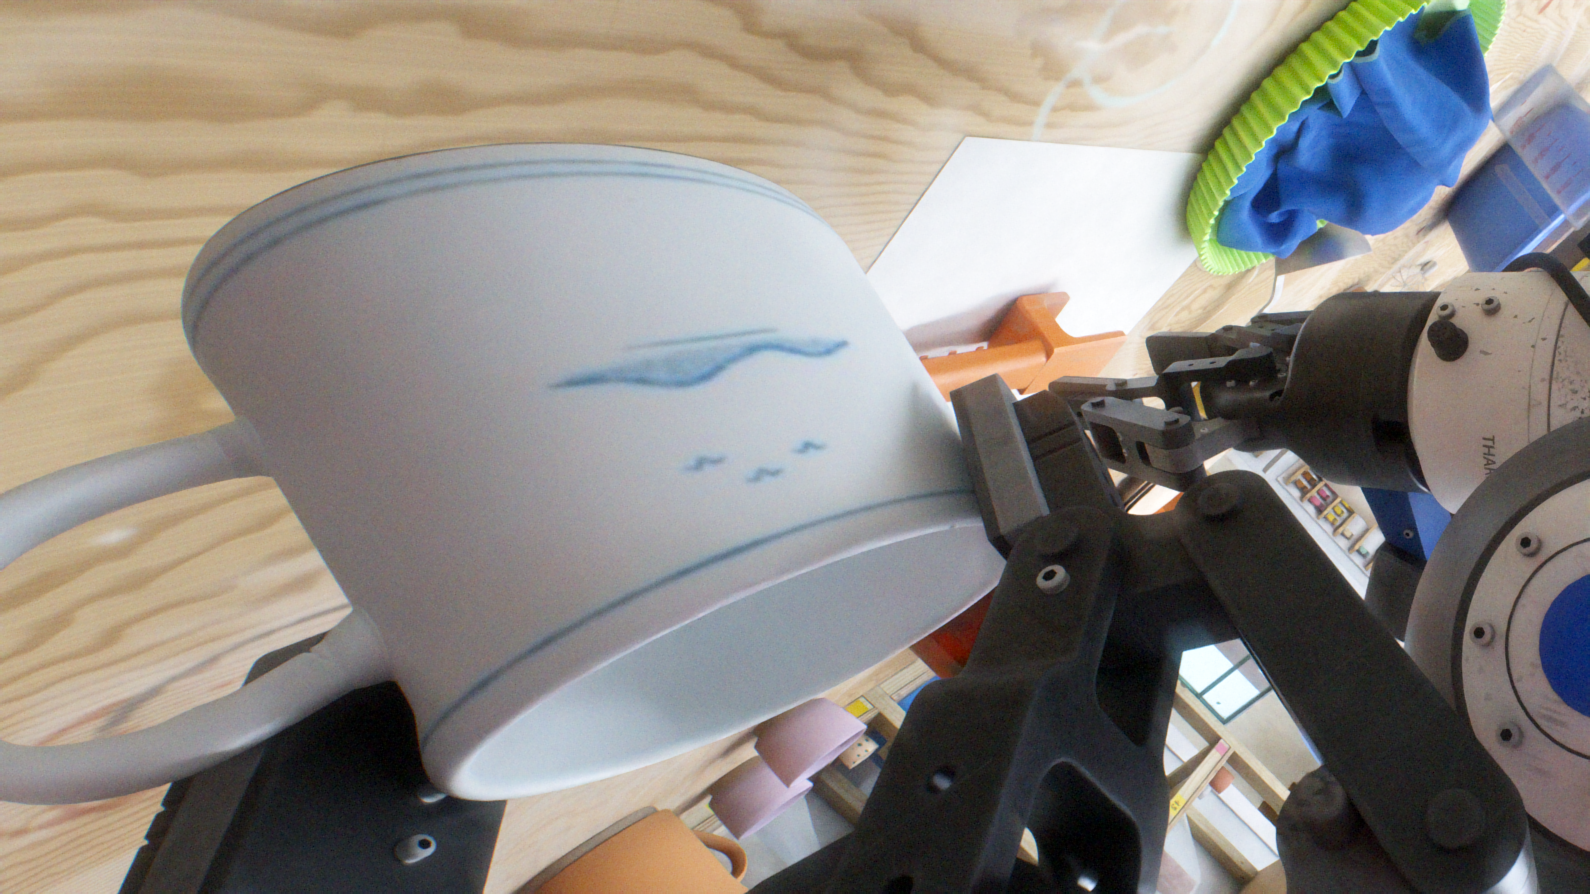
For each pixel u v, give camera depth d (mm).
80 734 272
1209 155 490
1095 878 98
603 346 99
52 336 180
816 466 105
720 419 101
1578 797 130
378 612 94
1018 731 76
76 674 252
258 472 99
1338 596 89
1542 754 132
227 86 167
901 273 365
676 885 711
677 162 114
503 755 108
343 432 93
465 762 92
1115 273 543
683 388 101
